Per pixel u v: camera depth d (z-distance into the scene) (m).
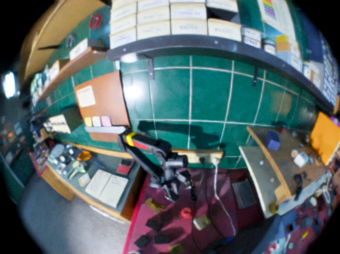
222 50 0.221
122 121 0.583
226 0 0.095
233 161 0.678
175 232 0.373
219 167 0.728
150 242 0.316
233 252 0.126
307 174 0.149
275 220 0.126
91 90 0.478
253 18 0.165
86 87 0.466
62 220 0.506
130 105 0.536
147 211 0.478
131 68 0.416
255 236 0.137
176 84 0.447
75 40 0.266
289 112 0.390
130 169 0.673
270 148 0.332
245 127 0.516
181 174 0.409
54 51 0.248
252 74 0.352
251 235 0.149
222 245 0.224
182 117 0.538
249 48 0.186
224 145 0.606
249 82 0.378
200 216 0.445
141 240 0.308
